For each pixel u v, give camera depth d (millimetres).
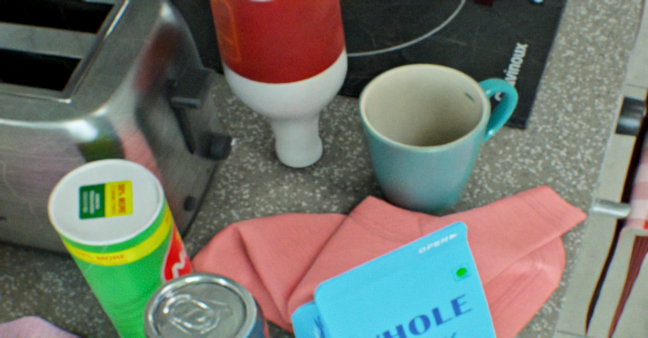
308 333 595
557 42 941
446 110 813
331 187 859
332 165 872
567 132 881
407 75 786
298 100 752
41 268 827
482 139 772
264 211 849
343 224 810
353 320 535
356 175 865
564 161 863
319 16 692
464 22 952
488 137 831
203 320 608
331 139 888
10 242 824
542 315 782
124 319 730
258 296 801
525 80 908
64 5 747
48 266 828
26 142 687
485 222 811
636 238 1339
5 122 678
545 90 908
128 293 690
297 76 729
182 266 708
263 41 696
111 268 659
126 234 635
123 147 701
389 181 794
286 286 794
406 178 776
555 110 895
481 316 570
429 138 846
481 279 775
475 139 748
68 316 800
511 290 793
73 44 711
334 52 734
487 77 912
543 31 941
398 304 543
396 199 819
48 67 722
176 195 787
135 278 674
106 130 684
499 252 788
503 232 808
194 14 974
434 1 969
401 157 750
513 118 884
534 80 908
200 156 817
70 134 679
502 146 875
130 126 696
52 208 649
